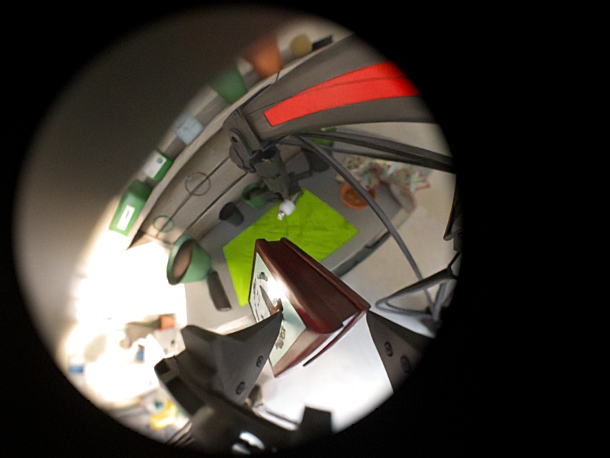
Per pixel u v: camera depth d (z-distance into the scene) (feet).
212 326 1.208
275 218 1.373
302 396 0.490
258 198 1.398
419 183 0.503
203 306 1.424
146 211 1.045
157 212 1.534
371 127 0.993
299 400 0.480
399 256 0.554
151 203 1.013
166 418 2.136
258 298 0.514
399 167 0.619
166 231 1.708
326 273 0.321
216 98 0.905
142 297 4.690
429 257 0.388
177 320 5.407
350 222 0.853
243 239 1.530
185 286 1.831
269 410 0.519
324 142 0.831
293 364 0.228
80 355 2.993
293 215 1.244
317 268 0.353
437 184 0.539
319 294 0.260
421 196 0.812
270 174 0.710
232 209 1.592
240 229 1.645
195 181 1.436
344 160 1.079
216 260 1.661
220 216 1.634
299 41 0.430
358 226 0.797
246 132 0.435
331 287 0.277
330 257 0.858
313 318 0.197
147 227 1.631
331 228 0.942
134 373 2.422
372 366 0.364
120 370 2.281
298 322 0.237
